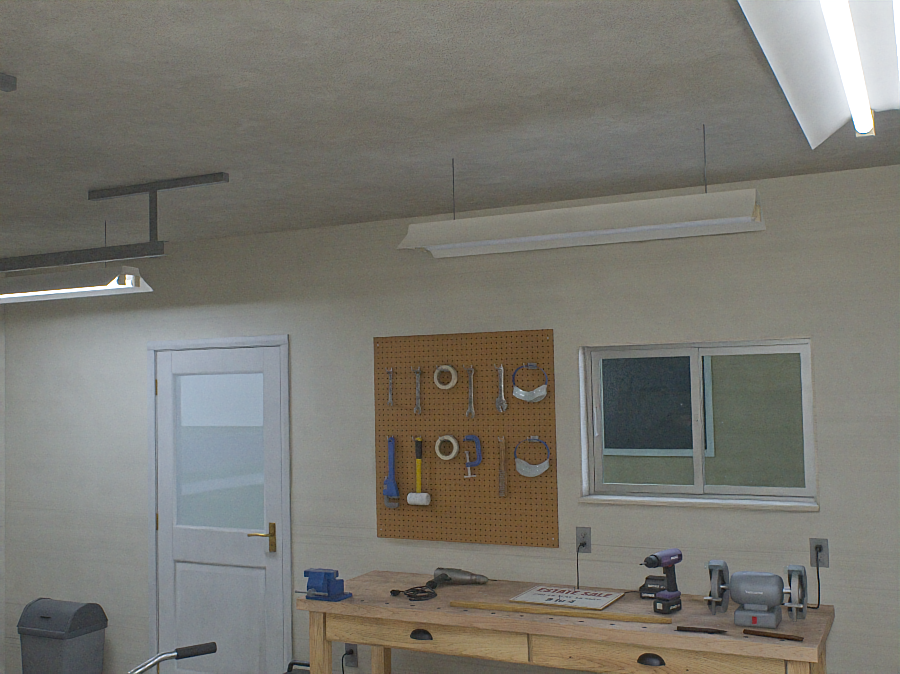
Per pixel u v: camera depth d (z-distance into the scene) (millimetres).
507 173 3769
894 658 3697
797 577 3433
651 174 3842
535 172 3761
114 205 4250
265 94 2689
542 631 3622
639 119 3028
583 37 2295
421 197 4215
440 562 4571
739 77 2625
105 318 5583
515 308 4447
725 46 2378
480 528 4460
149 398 5395
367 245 4813
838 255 3838
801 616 3406
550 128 3113
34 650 5261
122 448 5490
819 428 3846
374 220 4777
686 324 4096
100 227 4812
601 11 2136
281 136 3143
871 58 1661
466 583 4325
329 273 4907
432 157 3477
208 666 5170
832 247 3849
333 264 4899
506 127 3090
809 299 3880
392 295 4739
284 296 5027
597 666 3581
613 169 3737
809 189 3895
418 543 4627
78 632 5219
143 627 5373
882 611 3722
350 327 4840
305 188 3973
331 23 2174
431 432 4591
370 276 4799
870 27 1512
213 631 5163
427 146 3315
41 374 5800
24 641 5294
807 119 1842
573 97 2779
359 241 4835
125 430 5484
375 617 3944
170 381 5352
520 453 4386
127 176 3680
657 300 4154
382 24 2186
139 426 5439
